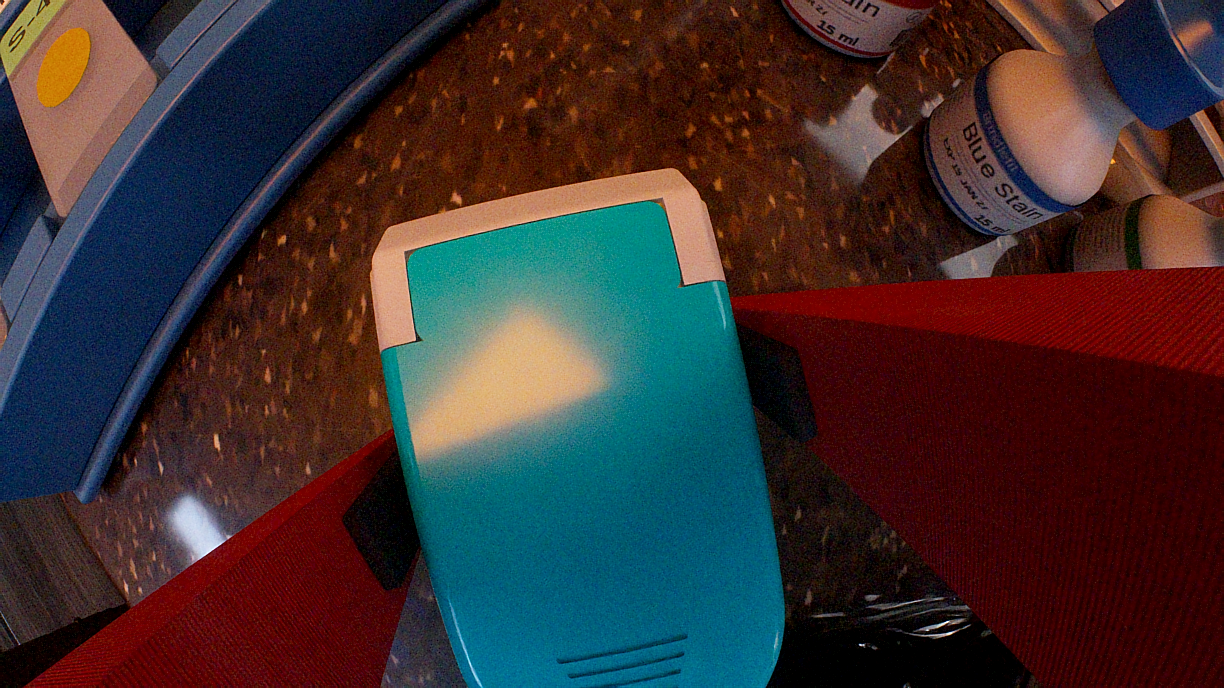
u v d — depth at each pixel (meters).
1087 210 0.086
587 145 0.081
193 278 0.070
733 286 0.080
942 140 0.075
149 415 0.074
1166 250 0.056
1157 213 0.057
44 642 0.282
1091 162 0.052
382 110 0.080
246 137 0.061
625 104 0.082
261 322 0.077
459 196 0.080
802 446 0.079
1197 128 0.062
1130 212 0.064
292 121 0.068
